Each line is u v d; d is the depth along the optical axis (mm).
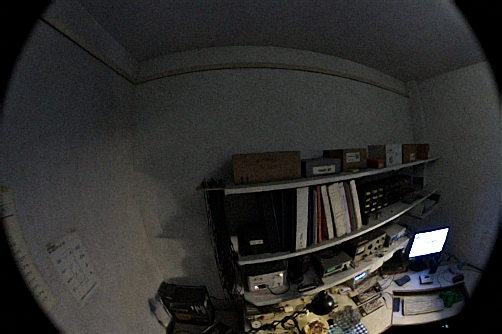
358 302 674
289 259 850
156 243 899
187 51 857
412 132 1136
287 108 954
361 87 1018
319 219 671
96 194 490
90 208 431
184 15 525
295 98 957
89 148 463
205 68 866
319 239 679
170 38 682
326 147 998
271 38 825
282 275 705
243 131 931
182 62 859
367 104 1030
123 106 731
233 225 954
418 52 530
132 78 764
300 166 684
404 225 900
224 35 765
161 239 903
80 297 169
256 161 654
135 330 339
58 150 271
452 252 441
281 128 956
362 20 502
